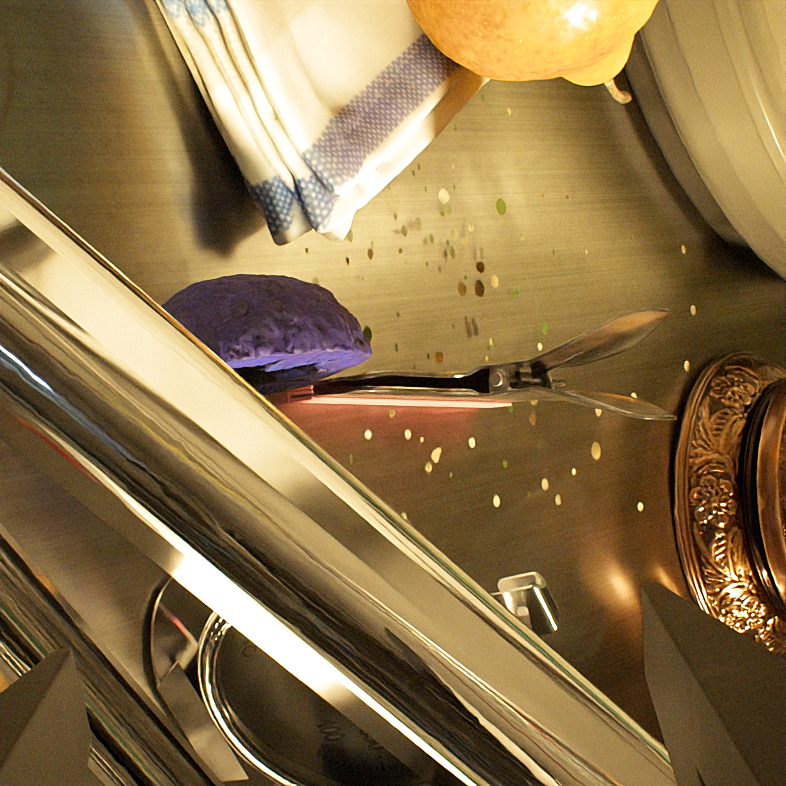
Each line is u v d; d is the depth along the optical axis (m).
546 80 0.589
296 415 0.476
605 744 0.228
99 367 0.220
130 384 0.221
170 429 0.220
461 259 0.542
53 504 0.408
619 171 0.621
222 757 0.436
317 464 0.228
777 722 0.142
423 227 0.529
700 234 0.664
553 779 0.223
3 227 0.223
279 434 0.227
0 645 0.288
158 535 0.223
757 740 0.140
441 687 0.222
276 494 0.223
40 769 0.160
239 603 0.224
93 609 0.415
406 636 0.222
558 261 0.585
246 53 0.447
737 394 0.641
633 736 0.231
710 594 0.630
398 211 0.520
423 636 0.223
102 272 0.227
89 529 0.416
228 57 0.448
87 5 0.430
